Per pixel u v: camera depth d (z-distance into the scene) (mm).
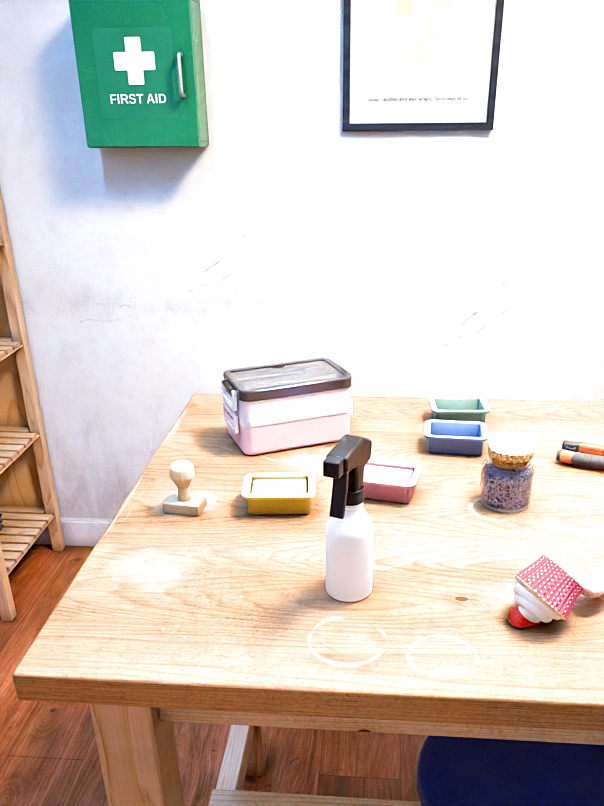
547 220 2100
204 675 751
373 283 2217
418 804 1416
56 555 2654
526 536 982
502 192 2078
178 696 750
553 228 2108
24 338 2344
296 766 1801
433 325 2257
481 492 1055
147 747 855
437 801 943
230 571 916
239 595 872
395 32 1923
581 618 826
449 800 942
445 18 1900
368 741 1869
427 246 2158
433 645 788
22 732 1908
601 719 717
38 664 768
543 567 796
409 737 1879
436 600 859
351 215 2138
